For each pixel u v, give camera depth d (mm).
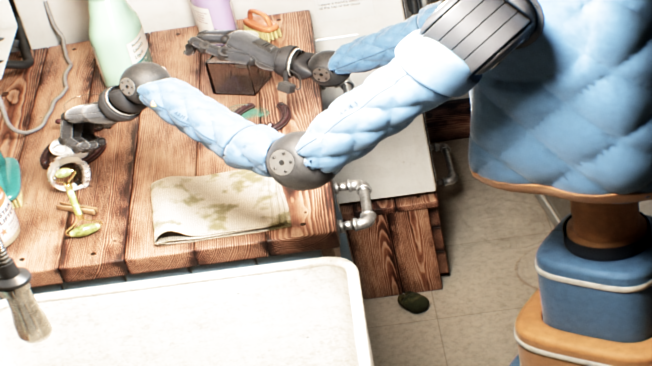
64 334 2194
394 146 3139
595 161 1893
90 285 2220
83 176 2363
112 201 2332
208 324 2195
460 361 3157
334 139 1868
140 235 2230
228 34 2492
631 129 1845
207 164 2392
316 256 2206
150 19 2908
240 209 2245
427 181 3204
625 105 1815
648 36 1771
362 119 1840
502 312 3288
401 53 1786
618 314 2210
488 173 2009
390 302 3382
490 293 3358
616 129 1845
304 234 2169
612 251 2181
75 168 2387
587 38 1774
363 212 2368
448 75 1762
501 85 1887
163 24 2917
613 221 2162
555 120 1875
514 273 3413
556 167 1931
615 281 2167
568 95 1839
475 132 1956
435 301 3361
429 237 3294
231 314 2185
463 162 3881
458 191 3759
